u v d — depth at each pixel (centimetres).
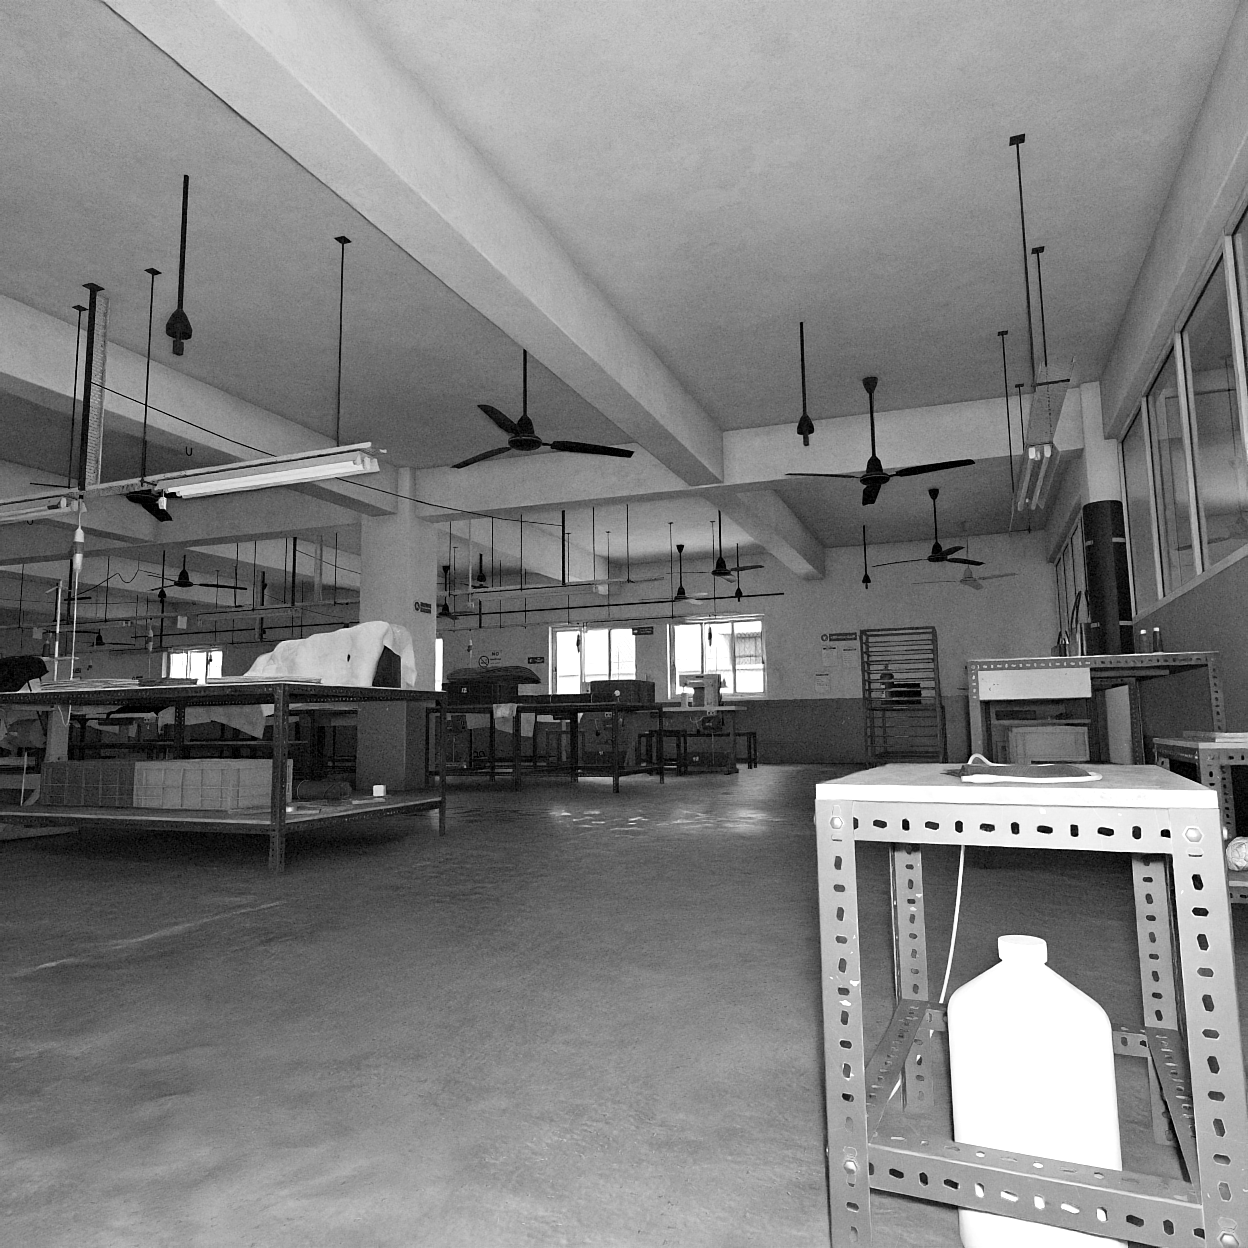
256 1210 104.9
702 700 1135.7
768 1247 96.1
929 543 1222.0
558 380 642.0
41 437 750.5
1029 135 379.9
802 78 344.4
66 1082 144.1
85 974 208.3
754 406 700.1
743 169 400.5
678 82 345.7
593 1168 113.8
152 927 257.3
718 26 318.2
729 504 828.7
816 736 1250.7
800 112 363.6
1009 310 541.9
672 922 254.6
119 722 964.9
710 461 717.2
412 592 842.0
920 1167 85.5
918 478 914.3
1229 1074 75.7
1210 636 429.8
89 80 340.3
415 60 332.4
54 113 358.2
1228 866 237.1
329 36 294.6
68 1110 133.4
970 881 313.0
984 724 1172.2
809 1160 115.1
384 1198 107.2
